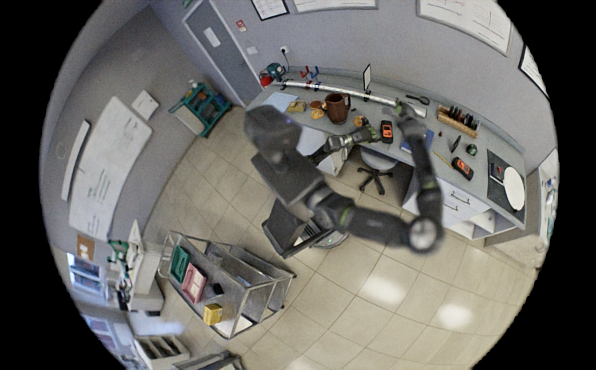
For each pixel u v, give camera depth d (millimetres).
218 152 2601
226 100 3197
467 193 549
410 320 814
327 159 1401
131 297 945
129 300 910
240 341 1109
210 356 767
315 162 900
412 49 656
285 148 407
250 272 1055
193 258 859
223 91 2851
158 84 1942
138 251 1245
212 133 2969
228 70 2064
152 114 2098
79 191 914
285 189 532
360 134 707
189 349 1039
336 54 1062
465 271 790
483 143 568
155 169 2531
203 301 694
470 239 857
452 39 394
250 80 2055
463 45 364
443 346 425
